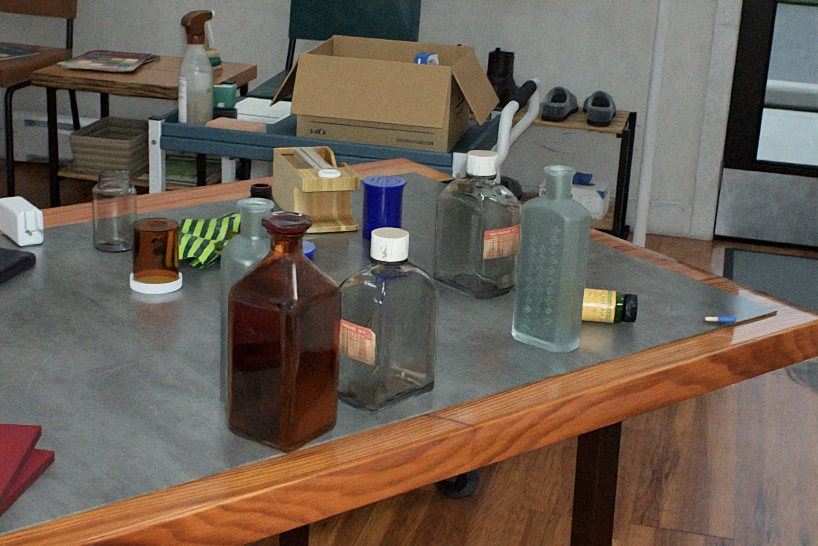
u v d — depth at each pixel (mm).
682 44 4150
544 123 4006
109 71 4095
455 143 2577
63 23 4625
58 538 962
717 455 2845
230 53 4513
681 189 4288
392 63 2460
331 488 1087
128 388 1203
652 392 1314
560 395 1243
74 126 4514
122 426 1130
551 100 4225
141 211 1724
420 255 1602
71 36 4416
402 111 2443
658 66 3608
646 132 3674
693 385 1353
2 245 1560
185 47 4545
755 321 1454
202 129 2504
